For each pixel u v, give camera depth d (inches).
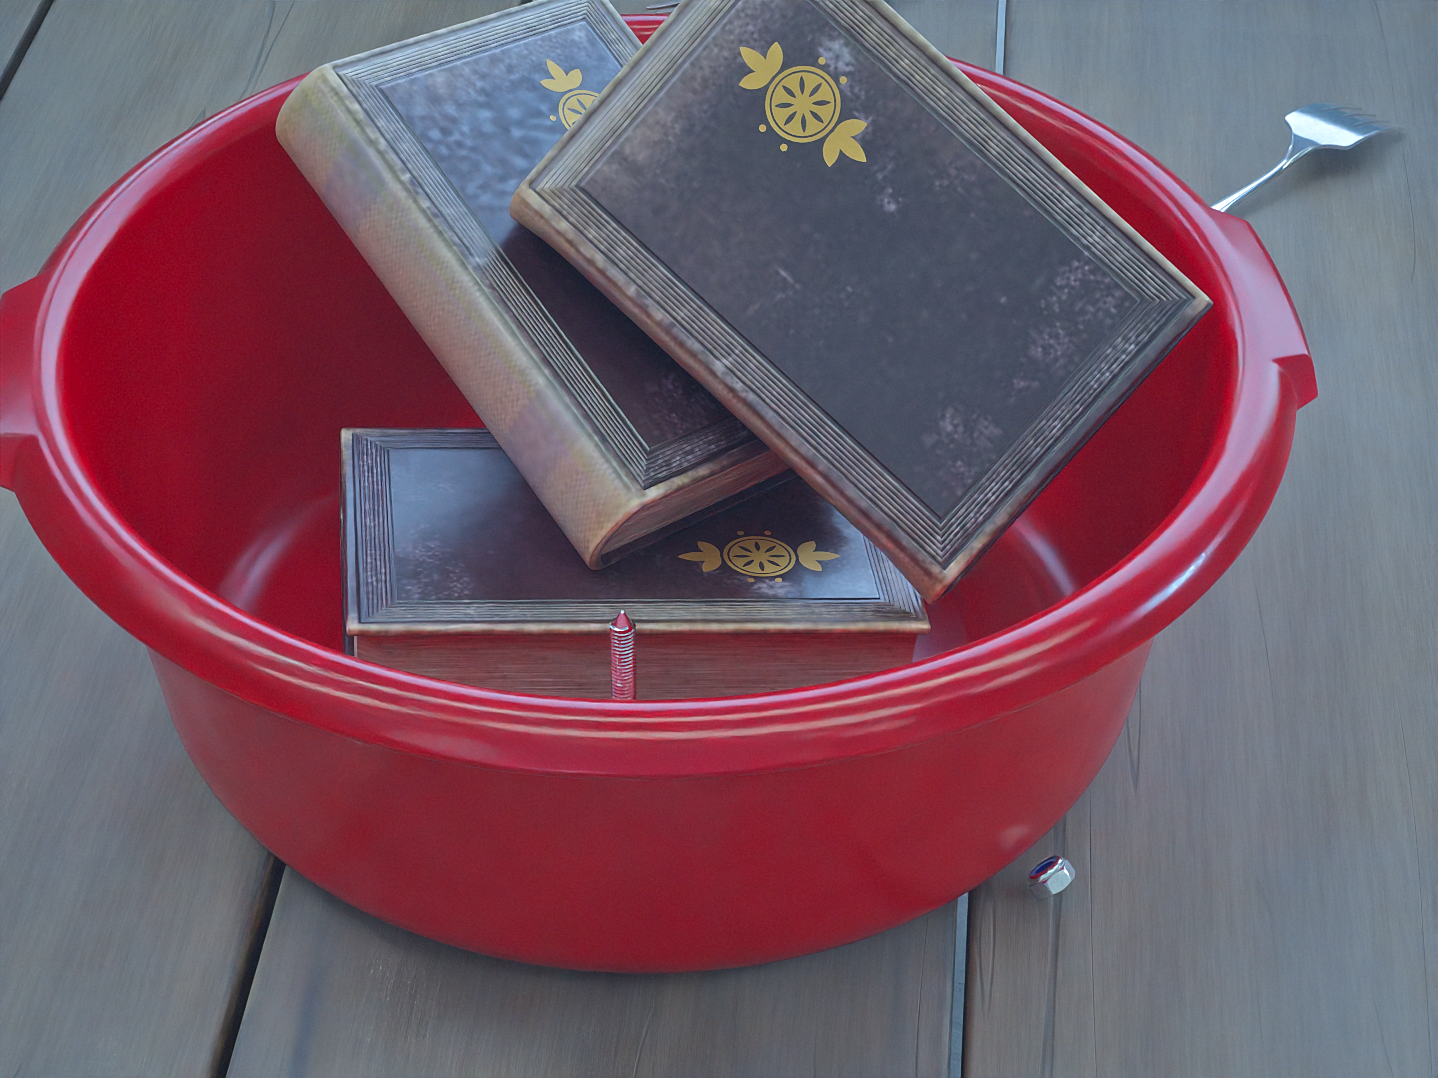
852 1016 36.76
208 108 52.82
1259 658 41.85
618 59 41.93
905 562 37.91
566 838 34.65
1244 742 40.54
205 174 41.42
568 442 38.32
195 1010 36.77
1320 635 42.23
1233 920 38.02
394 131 39.65
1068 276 37.30
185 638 33.76
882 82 37.60
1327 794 39.78
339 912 38.04
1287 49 54.60
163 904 38.13
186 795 39.64
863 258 37.73
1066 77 53.80
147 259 40.58
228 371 42.62
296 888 38.35
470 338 38.94
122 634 42.09
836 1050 36.34
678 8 38.01
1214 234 39.74
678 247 38.13
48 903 38.13
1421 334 47.81
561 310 39.12
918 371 37.67
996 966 37.40
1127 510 41.75
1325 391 46.63
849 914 36.33
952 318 37.57
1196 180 51.23
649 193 38.17
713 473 38.72
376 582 38.58
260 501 43.55
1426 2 55.95
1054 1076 36.05
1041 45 54.66
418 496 40.25
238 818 38.01
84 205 50.43
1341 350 47.47
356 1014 36.73
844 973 37.30
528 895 35.53
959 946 84.88
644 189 38.18
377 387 44.95
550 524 39.92
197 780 39.86
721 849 34.80
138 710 40.90
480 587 38.64
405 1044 36.37
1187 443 39.45
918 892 36.67
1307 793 39.79
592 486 38.20
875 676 33.04
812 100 37.76
